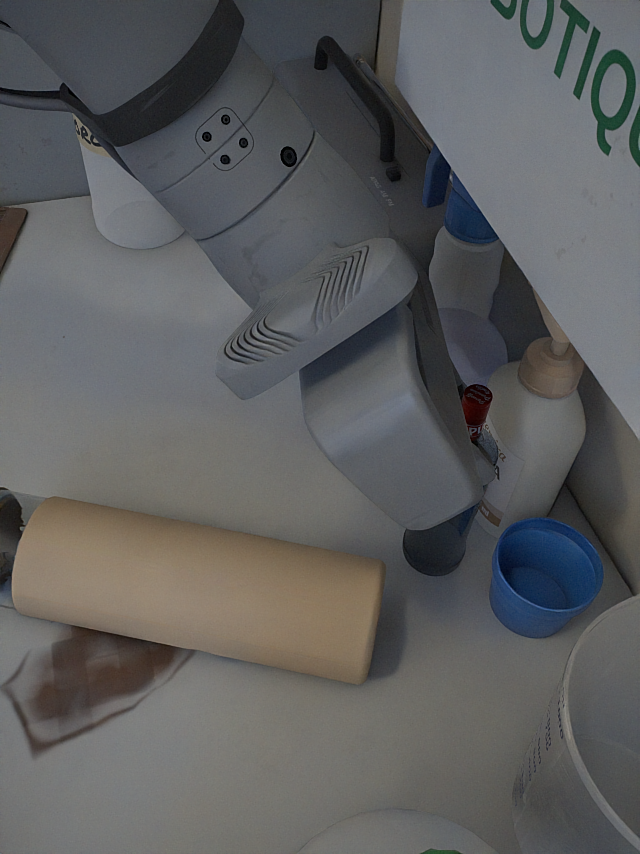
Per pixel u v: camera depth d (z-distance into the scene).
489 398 0.411
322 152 0.335
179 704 0.463
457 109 0.365
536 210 0.318
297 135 0.325
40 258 0.698
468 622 0.502
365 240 0.344
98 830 0.422
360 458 0.325
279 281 0.341
